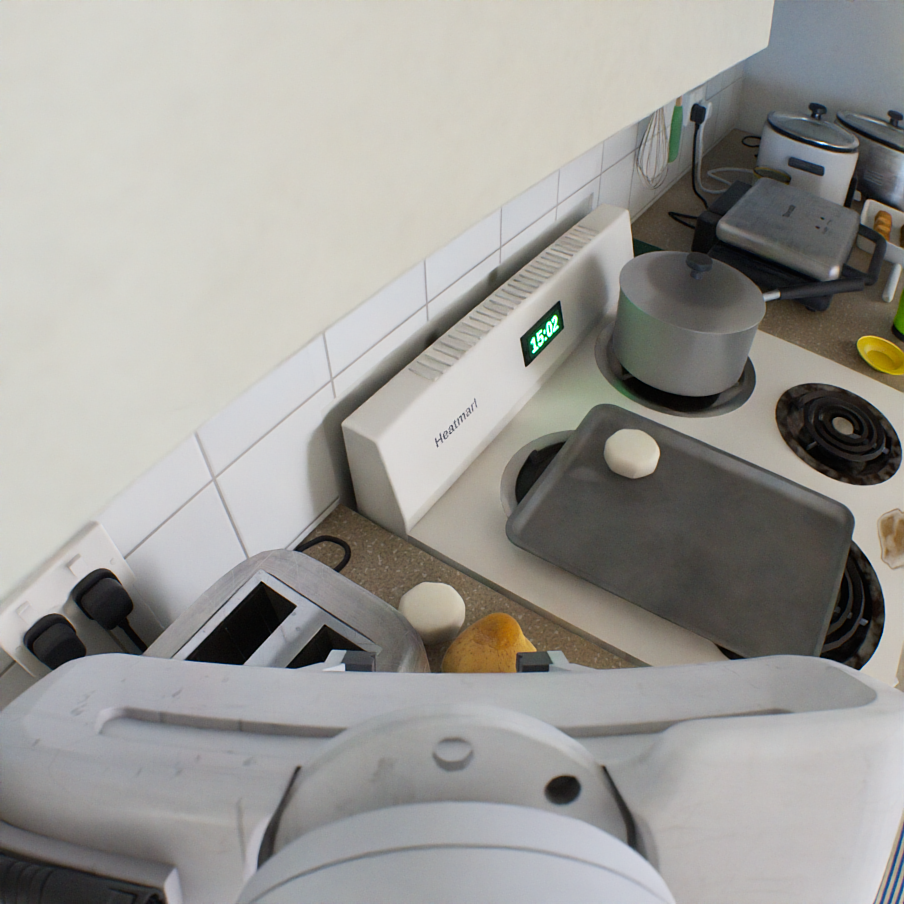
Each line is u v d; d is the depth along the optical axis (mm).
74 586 412
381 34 61
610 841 68
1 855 78
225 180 55
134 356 55
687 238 1151
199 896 87
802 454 756
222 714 124
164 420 61
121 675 140
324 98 60
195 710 125
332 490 706
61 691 124
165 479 492
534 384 829
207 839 87
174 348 58
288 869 63
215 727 122
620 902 54
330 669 184
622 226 941
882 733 90
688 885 88
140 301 53
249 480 582
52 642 382
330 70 59
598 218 927
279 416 582
